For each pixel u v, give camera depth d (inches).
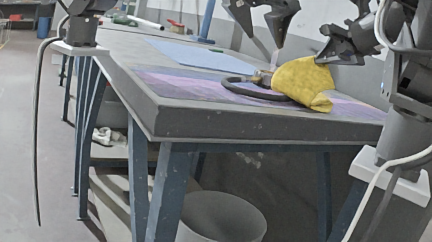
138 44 35.31
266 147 21.29
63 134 85.73
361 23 16.73
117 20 65.71
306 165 43.51
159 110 14.48
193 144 18.46
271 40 51.01
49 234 47.08
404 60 10.50
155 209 19.65
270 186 49.75
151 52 30.82
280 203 47.51
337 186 38.54
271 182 49.61
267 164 50.70
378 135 24.42
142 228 24.13
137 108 17.07
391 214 31.08
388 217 31.38
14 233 43.14
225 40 63.09
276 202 48.30
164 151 18.65
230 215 40.21
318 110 21.60
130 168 25.12
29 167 64.30
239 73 29.47
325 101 21.82
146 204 24.65
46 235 46.52
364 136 23.30
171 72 22.35
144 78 18.60
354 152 36.65
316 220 41.06
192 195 38.19
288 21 19.69
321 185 36.00
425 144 10.19
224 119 16.36
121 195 50.65
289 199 45.92
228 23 62.40
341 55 17.70
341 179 38.09
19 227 45.20
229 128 16.72
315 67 20.84
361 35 16.79
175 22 77.27
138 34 49.01
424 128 10.01
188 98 16.41
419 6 9.50
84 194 53.02
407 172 10.55
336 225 33.28
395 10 14.58
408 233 28.50
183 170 18.82
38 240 44.49
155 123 14.65
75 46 21.49
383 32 11.37
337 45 17.77
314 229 41.19
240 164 56.95
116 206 47.37
